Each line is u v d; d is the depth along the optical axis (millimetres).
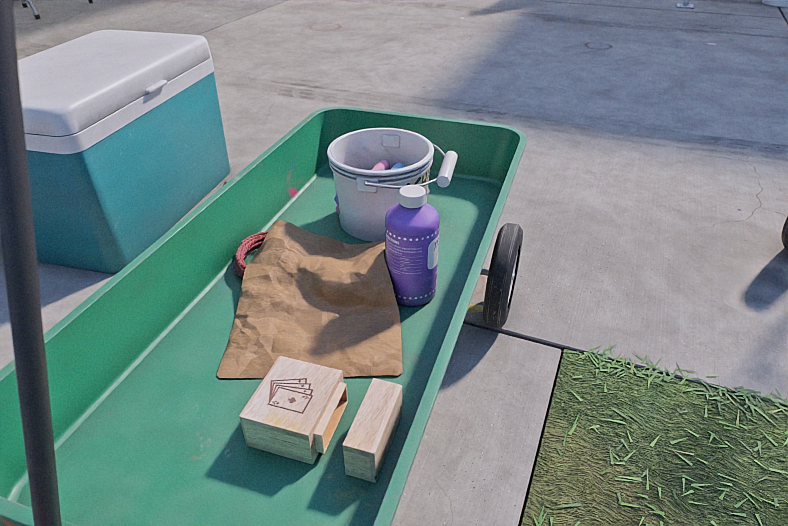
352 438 552
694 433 896
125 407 648
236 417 635
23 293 339
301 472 578
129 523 535
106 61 1267
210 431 620
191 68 1392
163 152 1328
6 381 550
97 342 649
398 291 772
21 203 321
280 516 539
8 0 287
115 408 647
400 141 967
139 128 1234
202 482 570
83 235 1200
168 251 744
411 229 709
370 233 909
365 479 569
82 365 633
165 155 1337
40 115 1038
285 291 799
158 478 574
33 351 355
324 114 1108
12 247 327
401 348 716
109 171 1165
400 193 711
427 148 914
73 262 1263
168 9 3406
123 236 1238
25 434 376
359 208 886
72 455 597
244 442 608
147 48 1349
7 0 286
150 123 1266
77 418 631
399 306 787
